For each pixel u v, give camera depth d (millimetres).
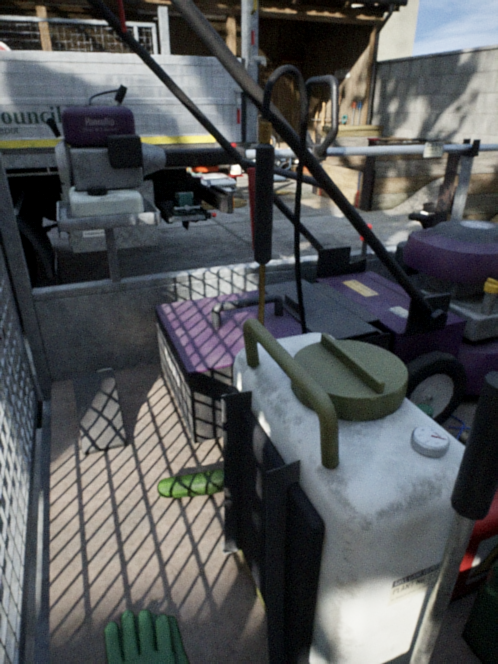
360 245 4286
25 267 1153
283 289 1239
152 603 718
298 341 645
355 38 7239
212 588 741
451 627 683
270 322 1070
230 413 583
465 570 676
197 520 865
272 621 547
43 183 2752
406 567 431
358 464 422
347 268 1374
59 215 1127
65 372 1304
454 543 377
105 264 3761
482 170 4426
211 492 898
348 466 423
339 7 6355
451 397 1063
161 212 2677
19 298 1172
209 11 5790
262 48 8487
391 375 505
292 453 482
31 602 1184
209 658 645
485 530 646
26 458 974
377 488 399
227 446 609
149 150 1153
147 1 5509
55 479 959
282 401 524
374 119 7210
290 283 1278
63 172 1088
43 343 1246
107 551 803
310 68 8638
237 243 4343
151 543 818
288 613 533
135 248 4189
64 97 2094
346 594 435
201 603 718
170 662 627
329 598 454
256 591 721
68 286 1224
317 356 544
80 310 1244
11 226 1095
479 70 5290
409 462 424
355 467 420
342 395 470
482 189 4526
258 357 590
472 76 5395
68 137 1053
